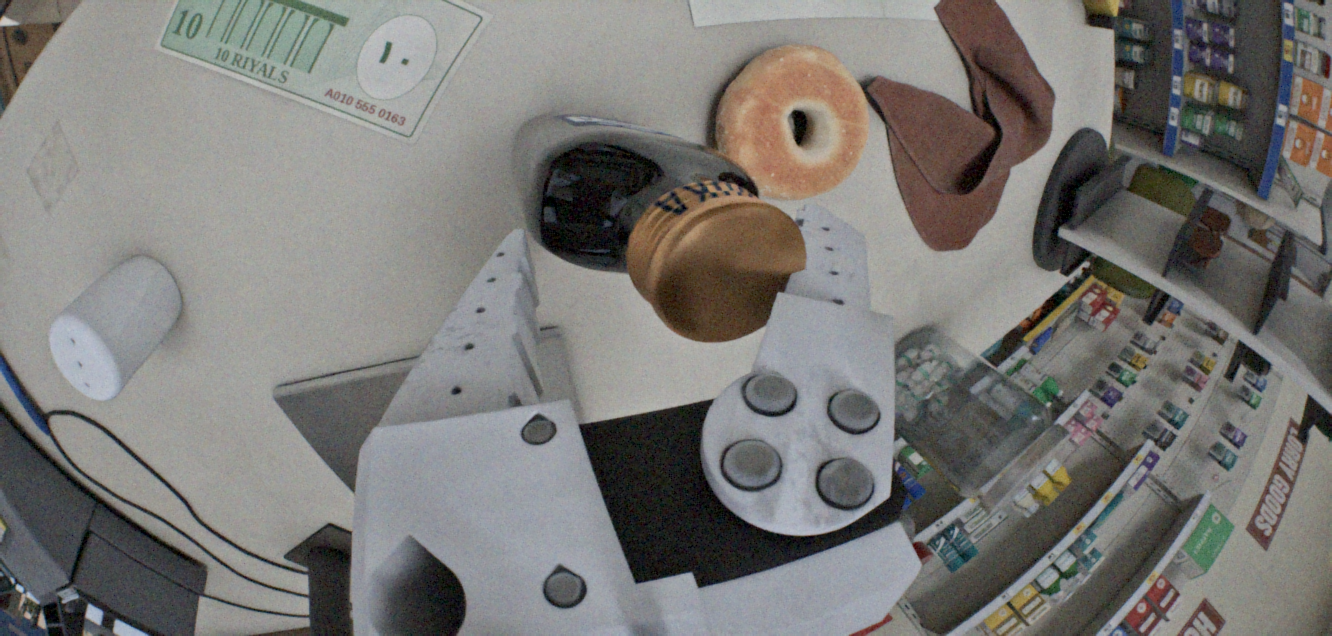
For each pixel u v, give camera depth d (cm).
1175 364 131.9
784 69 17.1
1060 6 22.5
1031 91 21.9
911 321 35.7
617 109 18.3
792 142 19.5
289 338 17.7
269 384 18.3
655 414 5.6
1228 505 70.3
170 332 14.2
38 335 8.3
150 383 14.4
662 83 18.3
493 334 7.1
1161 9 55.2
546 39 15.5
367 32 12.4
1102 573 89.4
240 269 14.9
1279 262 14.1
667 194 8.0
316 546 25.4
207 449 18.0
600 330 24.5
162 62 8.3
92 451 12.9
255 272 15.4
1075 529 96.4
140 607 11.6
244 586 25.6
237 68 10.5
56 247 8.0
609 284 23.1
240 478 20.1
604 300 23.6
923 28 20.6
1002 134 23.7
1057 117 29.6
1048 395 151.8
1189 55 51.6
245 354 16.9
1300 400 67.1
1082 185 31.0
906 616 116.9
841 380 5.1
